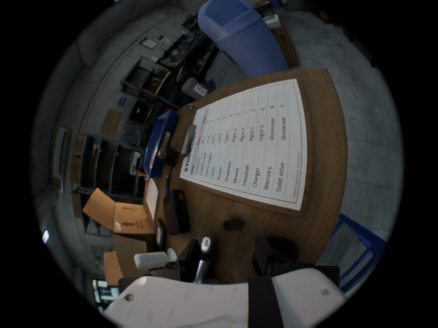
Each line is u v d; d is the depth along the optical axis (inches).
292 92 5.11
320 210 3.32
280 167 5.16
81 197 33.37
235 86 9.17
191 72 76.53
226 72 63.49
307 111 4.42
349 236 9.58
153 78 59.95
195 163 10.28
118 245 9.49
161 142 15.69
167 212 9.75
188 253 2.85
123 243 9.99
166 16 41.94
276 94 5.93
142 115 68.26
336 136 3.24
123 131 64.73
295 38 26.16
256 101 7.00
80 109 31.60
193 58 90.80
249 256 4.99
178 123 16.43
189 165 10.92
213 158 8.75
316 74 3.84
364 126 10.36
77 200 30.01
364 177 10.44
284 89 5.53
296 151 4.69
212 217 7.67
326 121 3.67
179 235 10.07
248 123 7.15
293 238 3.81
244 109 7.64
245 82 8.36
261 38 15.17
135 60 51.96
